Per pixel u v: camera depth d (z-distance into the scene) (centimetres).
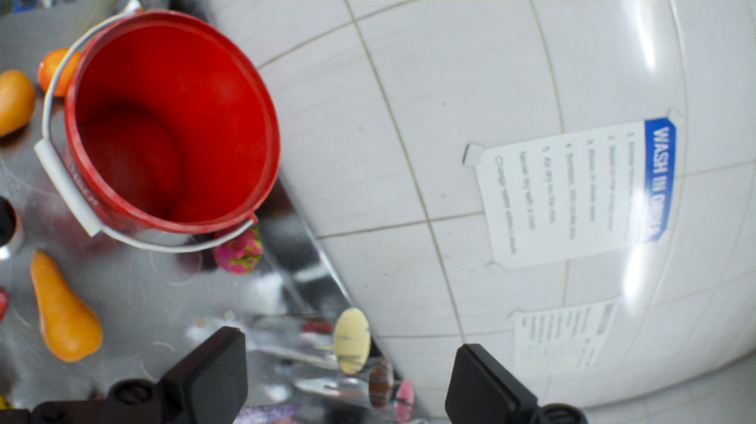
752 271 24.6
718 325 33.6
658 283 34.4
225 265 33.8
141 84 24.0
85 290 19.8
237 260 32.5
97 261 22.0
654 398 51.0
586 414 61.4
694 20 14.0
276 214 45.0
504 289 43.5
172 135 33.2
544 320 44.9
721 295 30.2
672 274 32.6
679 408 41.3
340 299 52.8
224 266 34.2
